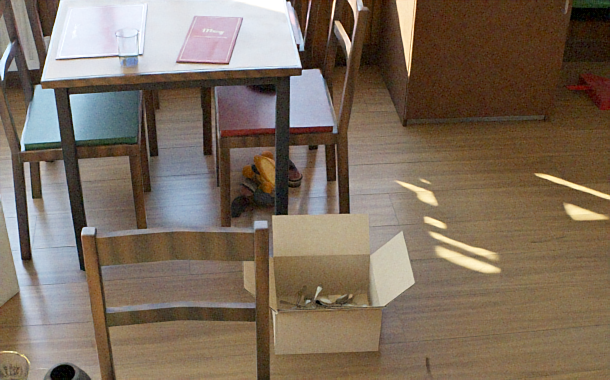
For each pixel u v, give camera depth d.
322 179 3.575
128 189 3.501
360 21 2.766
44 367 2.804
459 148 3.765
